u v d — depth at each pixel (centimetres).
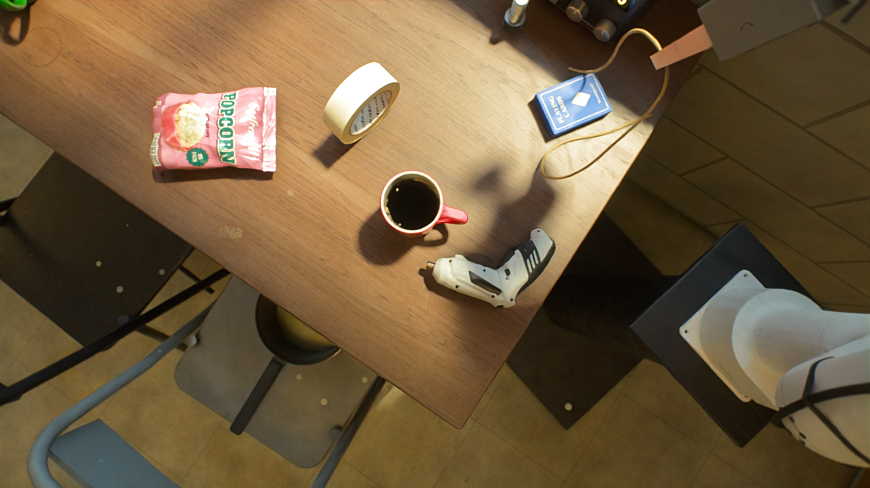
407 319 68.1
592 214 69.4
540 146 70.4
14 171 146.5
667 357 65.5
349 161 70.2
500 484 137.8
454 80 71.3
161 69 71.5
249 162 66.9
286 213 69.5
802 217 108.7
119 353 141.4
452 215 60.8
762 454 138.4
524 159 70.2
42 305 97.6
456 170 70.1
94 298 97.7
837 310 139.3
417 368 67.5
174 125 66.0
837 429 35.1
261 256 69.0
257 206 69.6
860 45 65.1
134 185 69.9
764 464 138.2
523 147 70.3
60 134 70.7
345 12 72.3
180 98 67.3
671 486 137.7
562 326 132.3
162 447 138.9
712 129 100.1
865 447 33.6
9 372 141.0
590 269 142.2
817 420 36.9
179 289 143.1
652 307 66.1
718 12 38.8
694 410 139.6
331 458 87.9
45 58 71.7
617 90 71.1
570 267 142.2
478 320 68.1
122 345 141.6
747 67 80.1
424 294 68.4
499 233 69.2
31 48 71.9
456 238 69.1
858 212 95.7
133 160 70.3
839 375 34.0
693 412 139.5
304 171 70.1
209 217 69.5
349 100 60.0
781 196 106.4
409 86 71.2
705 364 65.4
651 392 140.1
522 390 140.2
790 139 89.0
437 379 67.3
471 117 70.8
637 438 138.9
